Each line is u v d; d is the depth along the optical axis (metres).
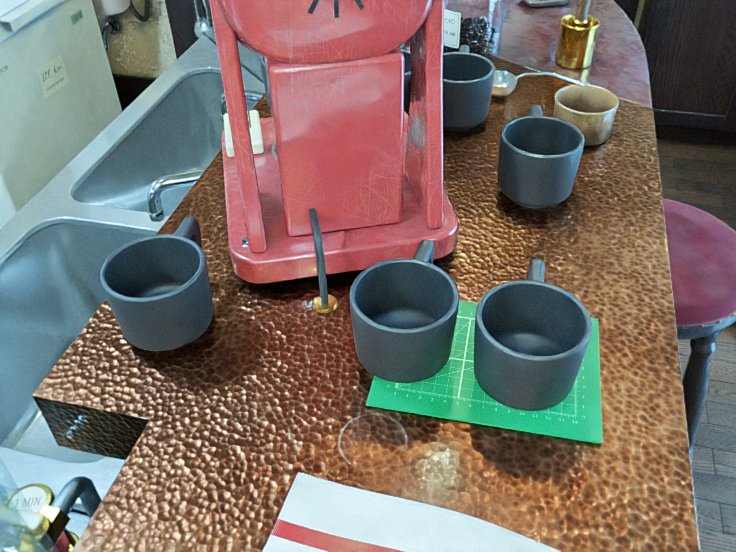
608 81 0.973
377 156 0.615
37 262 1.122
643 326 0.619
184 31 2.014
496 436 0.535
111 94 2.048
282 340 0.614
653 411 0.550
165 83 1.460
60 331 1.200
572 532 0.476
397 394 0.563
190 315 0.580
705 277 1.163
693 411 1.340
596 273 0.673
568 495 0.497
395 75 0.569
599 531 0.476
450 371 0.580
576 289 0.657
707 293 1.141
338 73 0.558
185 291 0.562
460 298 0.650
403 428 0.542
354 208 0.647
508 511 0.488
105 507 0.496
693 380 1.302
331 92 0.568
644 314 0.631
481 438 0.534
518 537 0.472
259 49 0.536
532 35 1.094
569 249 0.701
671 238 1.241
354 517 0.485
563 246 0.705
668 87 2.633
